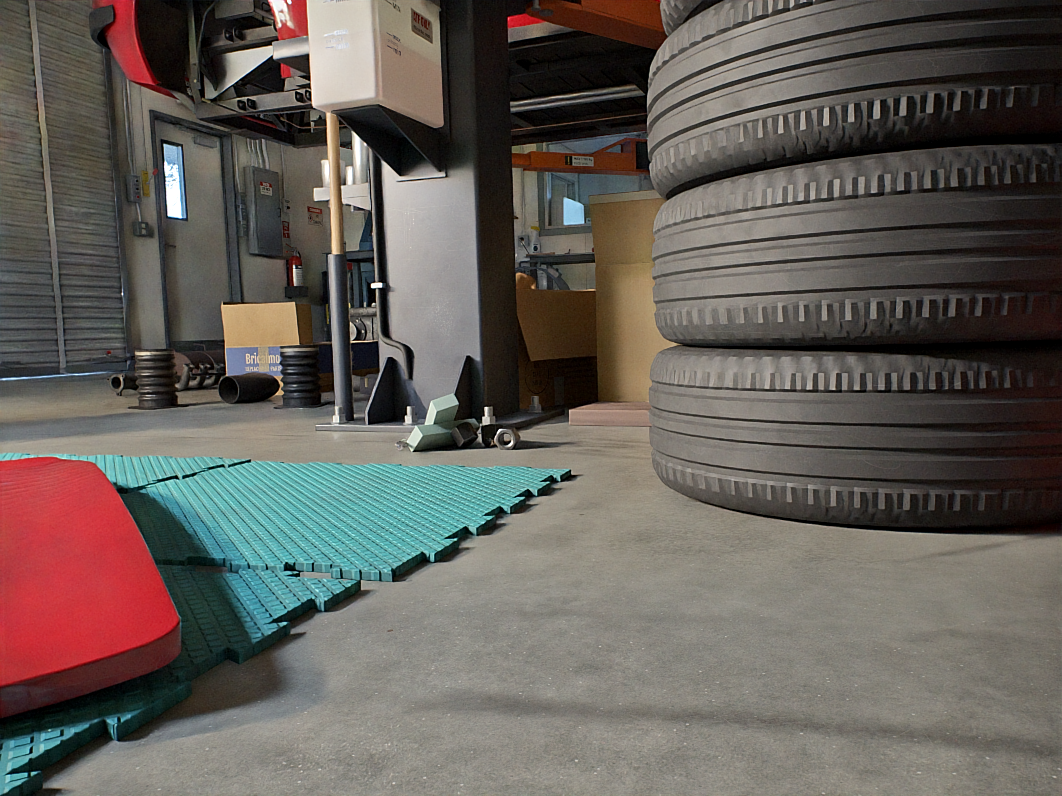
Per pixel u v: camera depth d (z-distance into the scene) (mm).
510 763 479
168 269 7280
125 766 493
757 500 1035
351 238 9358
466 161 2100
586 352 2676
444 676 601
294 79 3541
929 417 931
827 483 978
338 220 2180
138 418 2658
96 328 6454
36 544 799
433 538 958
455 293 2140
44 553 766
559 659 625
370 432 2091
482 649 649
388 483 1316
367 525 1033
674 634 668
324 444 1889
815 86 934
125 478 1447
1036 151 891
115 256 6610
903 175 900
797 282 956
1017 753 478
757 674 589
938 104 894
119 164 6720
